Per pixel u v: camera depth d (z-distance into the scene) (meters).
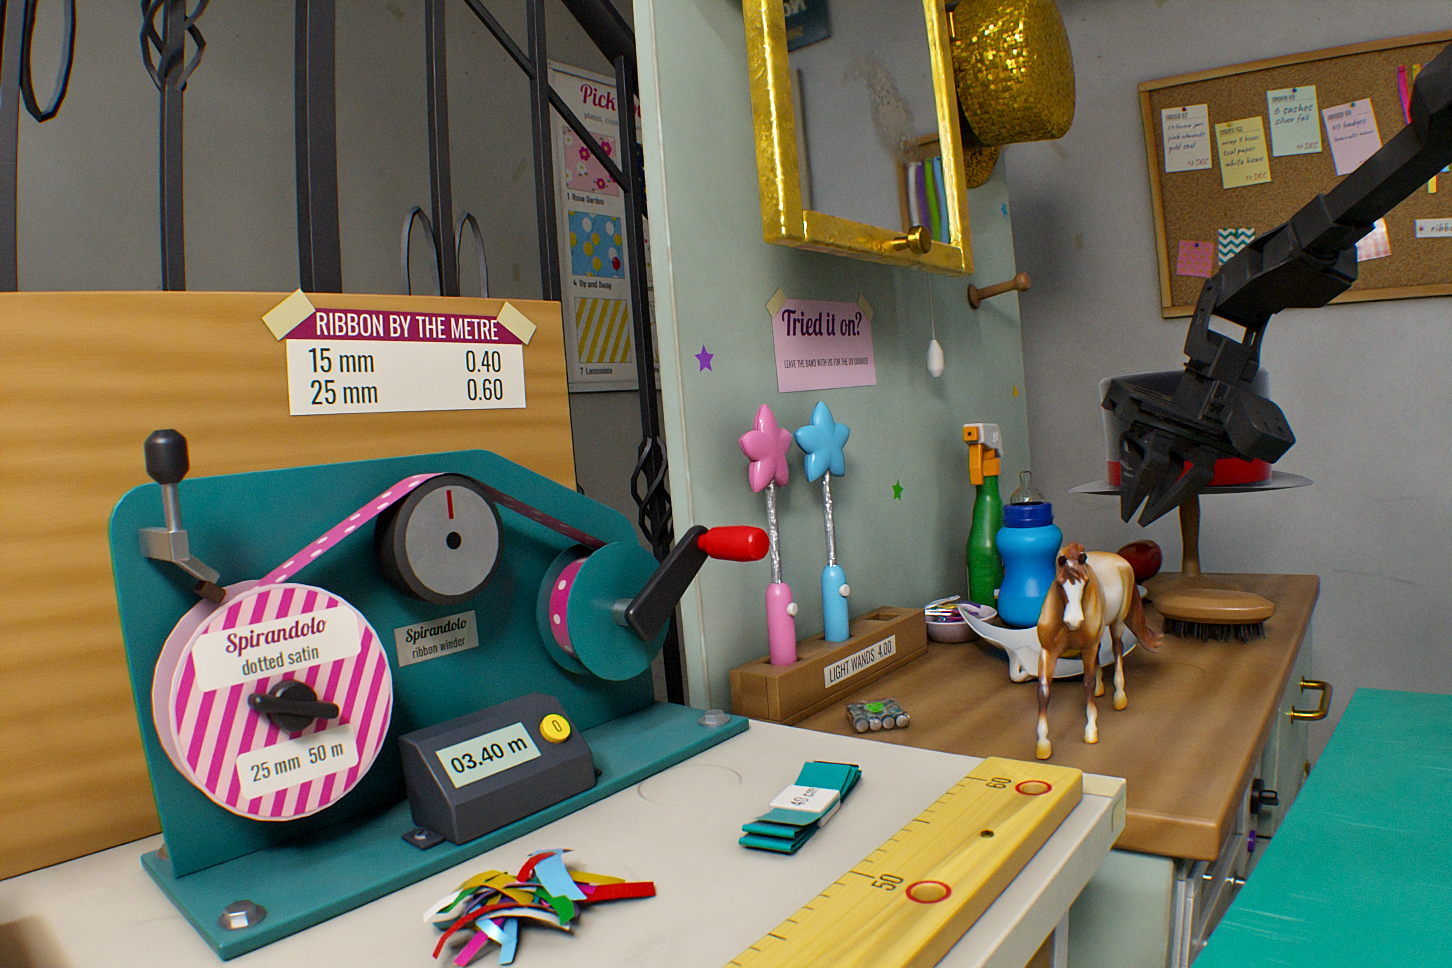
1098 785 0.406
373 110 1.528
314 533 0.406
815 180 0.697
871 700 0.761
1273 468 1.701
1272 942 0.340
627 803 0.441
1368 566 1.593
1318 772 0.498
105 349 0.395
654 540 0.820
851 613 0.888
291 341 0.476
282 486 0.394
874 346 0.931
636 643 0.518
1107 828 0.386
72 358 0.382
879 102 0.781
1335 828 0.426
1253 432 0.608
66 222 1.122
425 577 0.414
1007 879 0.323
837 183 0.722
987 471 1.024
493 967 0.296
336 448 0.499
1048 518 0.934
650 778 0.473
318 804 0.363
